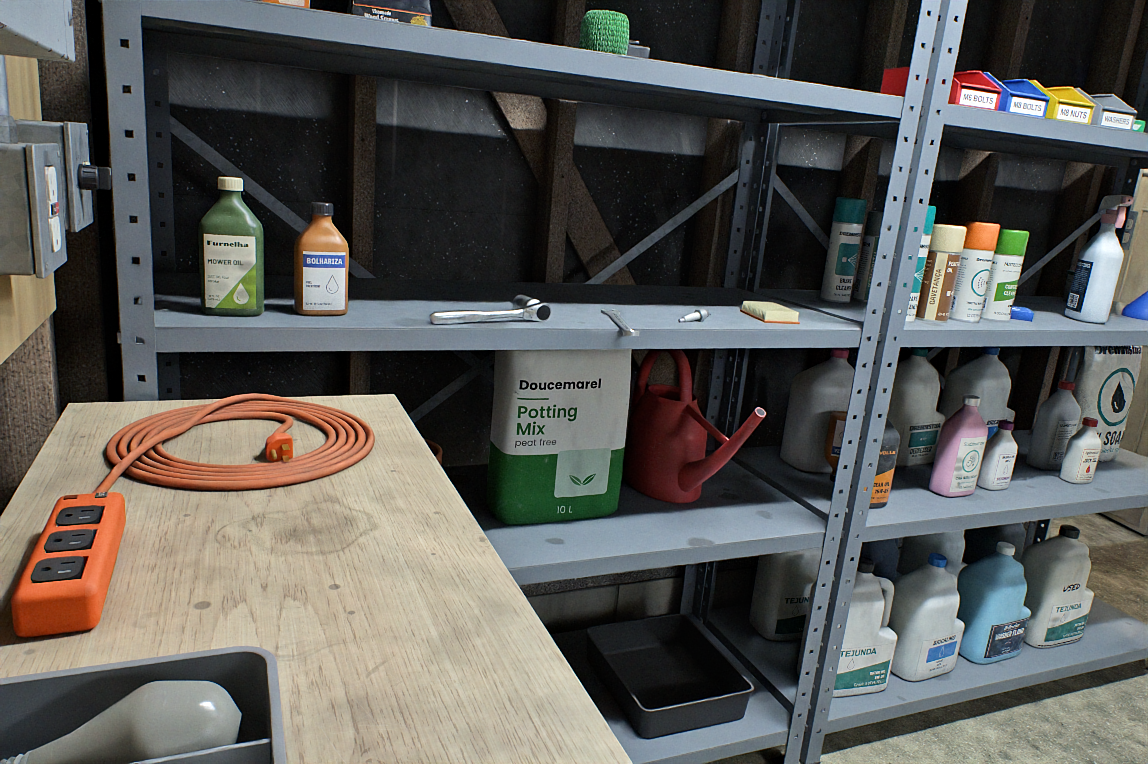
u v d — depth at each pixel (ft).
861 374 4.849
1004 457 6.012
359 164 4.987
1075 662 6.591
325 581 2.083
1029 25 7.036
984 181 6.947
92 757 1.265
